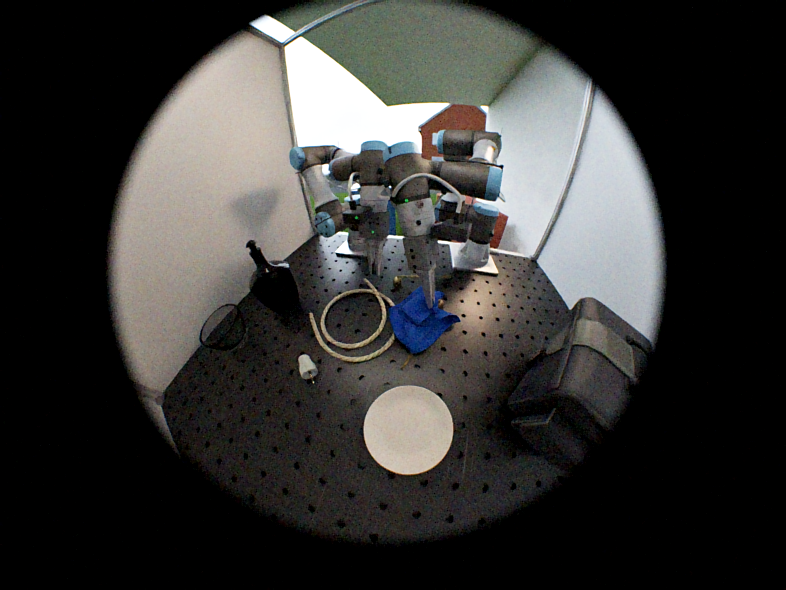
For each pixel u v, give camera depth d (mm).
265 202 464
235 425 139
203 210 252
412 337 286
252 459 102
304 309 395
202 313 274
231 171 300
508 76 730
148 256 131
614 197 145
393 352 298
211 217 281
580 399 58
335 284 475
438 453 131
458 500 74
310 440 159
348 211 264
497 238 1371
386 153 193
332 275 511
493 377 224
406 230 245
